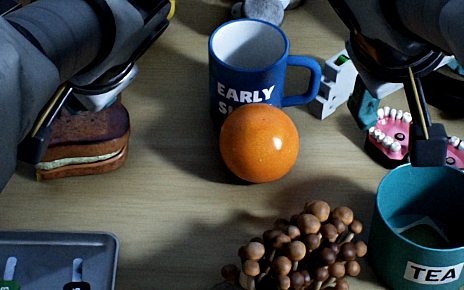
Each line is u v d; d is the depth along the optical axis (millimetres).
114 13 533
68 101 776
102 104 697
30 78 404
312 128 957
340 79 944
